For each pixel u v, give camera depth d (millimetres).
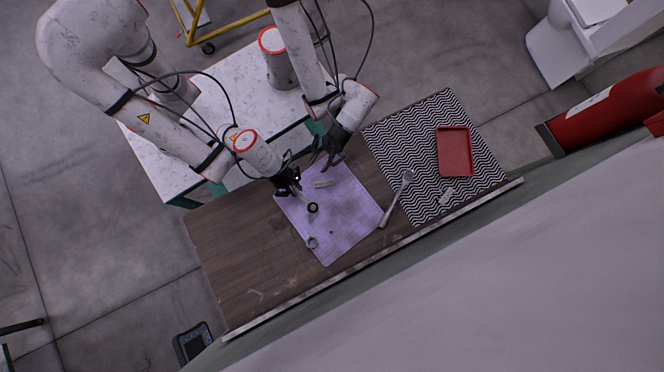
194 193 1995
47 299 1852
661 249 238
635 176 462
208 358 838
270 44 996
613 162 640
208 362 777
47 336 1810
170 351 1803
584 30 1790
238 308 1011
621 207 367
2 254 1901
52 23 533
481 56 2227
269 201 1084
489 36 2261
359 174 1108
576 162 904
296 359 435
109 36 585
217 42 2221
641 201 354
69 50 551
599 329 188
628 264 241
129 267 1896
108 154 2040
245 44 2220
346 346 383
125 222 1951
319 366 364
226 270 1034
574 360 174
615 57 2240
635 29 1551
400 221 1076
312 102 898
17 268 1885
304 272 1037
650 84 853
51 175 2006
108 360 1789
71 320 1830
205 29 2241
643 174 452
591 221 373
